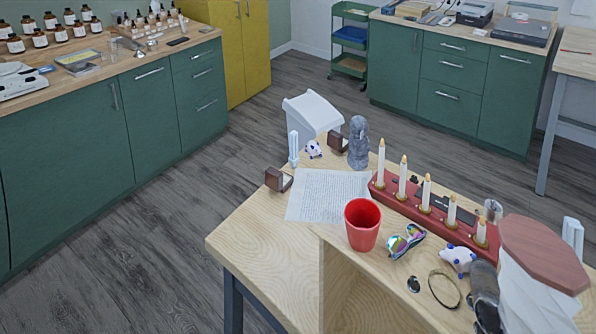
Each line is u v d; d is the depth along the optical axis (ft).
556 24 8.820
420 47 9.055
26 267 6.782
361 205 3.650
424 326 2.955
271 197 4.041
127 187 7.444
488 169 8.393
